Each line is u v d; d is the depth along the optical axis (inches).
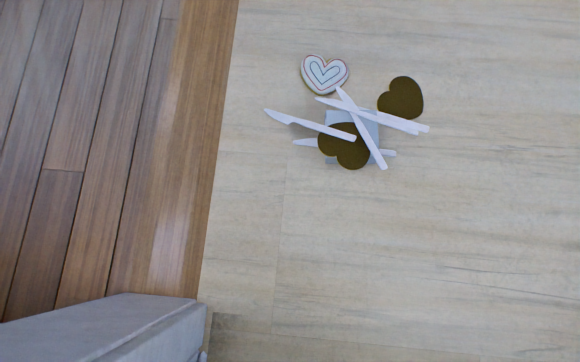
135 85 24.61
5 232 22.46
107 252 22.06
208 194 22.71
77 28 25.87
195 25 25.40
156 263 21.68
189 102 24.05
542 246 21.65
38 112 24.29
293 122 23.76
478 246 21.72
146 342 12.52
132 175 23.15
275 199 22.60
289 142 23.45
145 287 21.37
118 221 22.48
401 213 22.26
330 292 21.27
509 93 23.96
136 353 11.61
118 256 21.99
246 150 23.38
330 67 24.18
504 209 22.20
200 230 22.18
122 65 24.98
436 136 23.36
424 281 21.31
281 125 23.73
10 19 25.99
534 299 20.97
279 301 21.20
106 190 22.95
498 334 20.58
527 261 21.47
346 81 24.37
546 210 22.14
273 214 22.39
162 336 13.91
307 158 23.18
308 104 24.04
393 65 24.58
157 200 22.58
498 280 21.25
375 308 21.02
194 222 22.24
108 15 25.92
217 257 21.85
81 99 24.44
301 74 24.22
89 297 21.47
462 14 25.39
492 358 20.29
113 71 24.88
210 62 24.71
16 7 26.22
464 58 24.60
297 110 23.95
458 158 23.00
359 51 24.87
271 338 20.74
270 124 23.76
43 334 11.45
